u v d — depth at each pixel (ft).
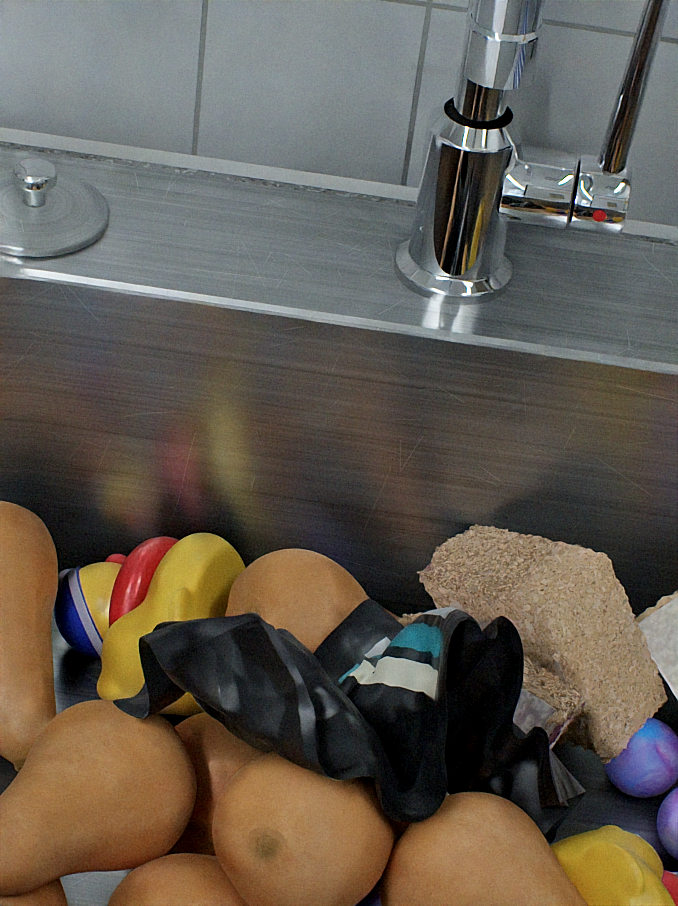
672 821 3.135
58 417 3.319
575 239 3.395
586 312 3.253
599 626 3.155
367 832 2.717
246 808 2.726
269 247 3.299
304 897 2.709
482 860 2.743
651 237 3.447
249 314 3.188
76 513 3.415
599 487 3.292
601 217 3.152
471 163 3.107
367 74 3.346
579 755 3.340
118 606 3.243
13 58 3.393
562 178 3.142
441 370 3.207
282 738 2.725
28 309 3.220
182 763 2.854
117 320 3.215
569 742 3.359
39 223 3.240
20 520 3.213
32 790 2.719
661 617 3.260
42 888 2.794
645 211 3.438
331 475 3.328
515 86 2.366
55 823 2.697
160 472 3.356
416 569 3.409
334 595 3.092
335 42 3.319
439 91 3.350
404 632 2.909
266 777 2.736
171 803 2.827
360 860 2.711
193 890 2.781
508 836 2.767
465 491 3.320
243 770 2.777
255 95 3.388
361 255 3.308
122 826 2.777
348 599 3.107
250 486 3.354
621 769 3.229
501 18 2.319
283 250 3.297
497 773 2.937
